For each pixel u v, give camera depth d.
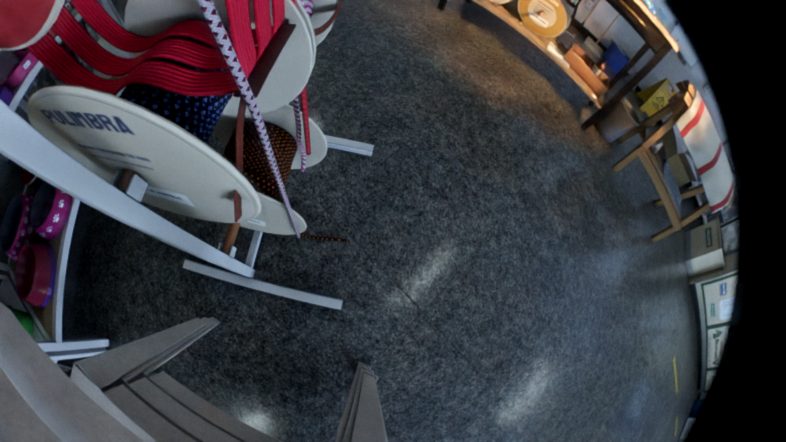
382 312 0.732
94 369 0.220
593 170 0.896
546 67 1.088
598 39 1.235
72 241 0.763
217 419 0.294
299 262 0.764
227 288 0.741
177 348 0.434
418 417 0.649
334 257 0.770
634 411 0.548
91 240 0.766
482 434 0.623
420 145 0.872
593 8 1.053
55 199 0.473
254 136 0.527
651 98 0.980
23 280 0.428
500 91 0.976
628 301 0.723
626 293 0.734
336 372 0.687
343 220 0.798
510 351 0.696
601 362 0.659
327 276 0.756
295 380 0.679
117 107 0.115
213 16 0.110
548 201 0.835
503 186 0.843
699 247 0.607
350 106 0.909
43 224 0.453
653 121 0.610
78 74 0.175
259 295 0.739
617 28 1.005
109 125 0.135
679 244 0.814
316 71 0.957
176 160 0.179
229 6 0.113
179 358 0.681
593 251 0.786
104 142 0.163
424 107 0.919
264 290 0.715
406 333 0.717
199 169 0.189
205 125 0.251
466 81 0.976
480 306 0.736
